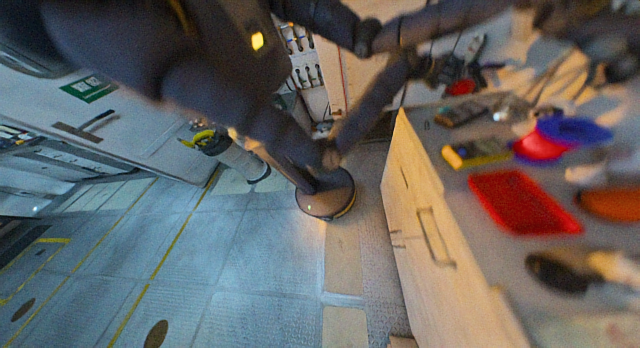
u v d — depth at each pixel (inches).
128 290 47.66
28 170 90.51
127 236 62.22
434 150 15.08
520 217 10.07
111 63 4.70
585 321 7.08
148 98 5.76
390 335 29.58
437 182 12.59
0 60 31.36
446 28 10.60
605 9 7.81
